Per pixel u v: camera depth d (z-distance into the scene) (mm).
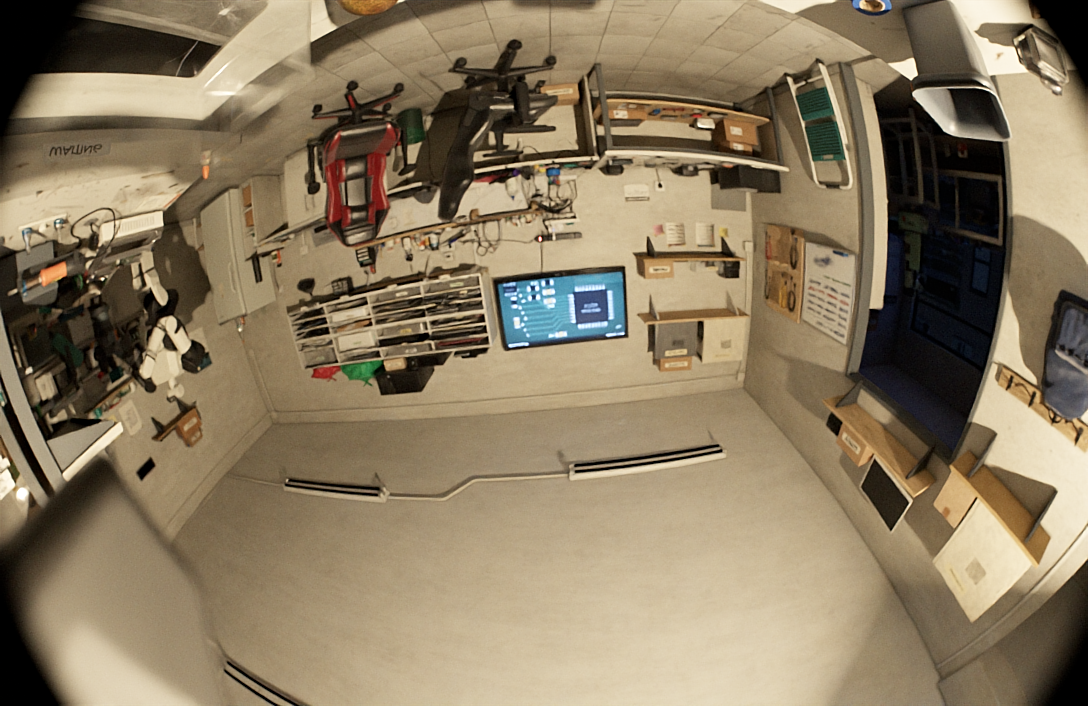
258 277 2406
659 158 2072
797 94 1352
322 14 167
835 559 1349
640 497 2274
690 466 2479
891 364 3277
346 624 1331
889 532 1138
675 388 3412
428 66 1400
